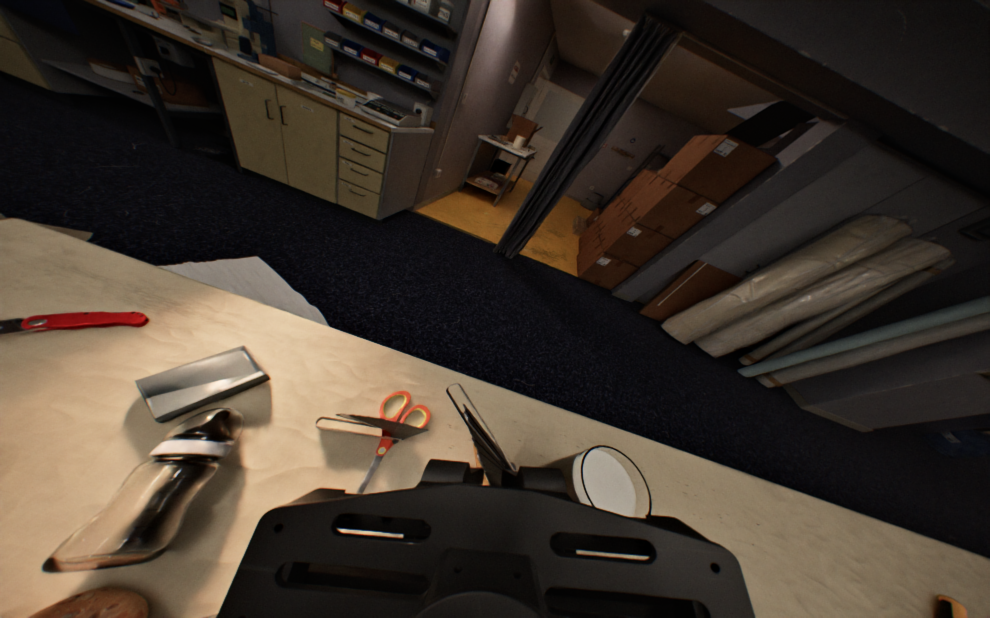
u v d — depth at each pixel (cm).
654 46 142.1
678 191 205.1
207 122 239.5
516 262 258.4
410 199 242.0
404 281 176.8
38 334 31.4
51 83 185.4
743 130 274.0
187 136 222.0
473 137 295.5
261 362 37.6
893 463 218.4
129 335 34.5
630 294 274.5
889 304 223.9
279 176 198.9
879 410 216.8
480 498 8.8
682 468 49.2
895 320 215.6
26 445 24.8
